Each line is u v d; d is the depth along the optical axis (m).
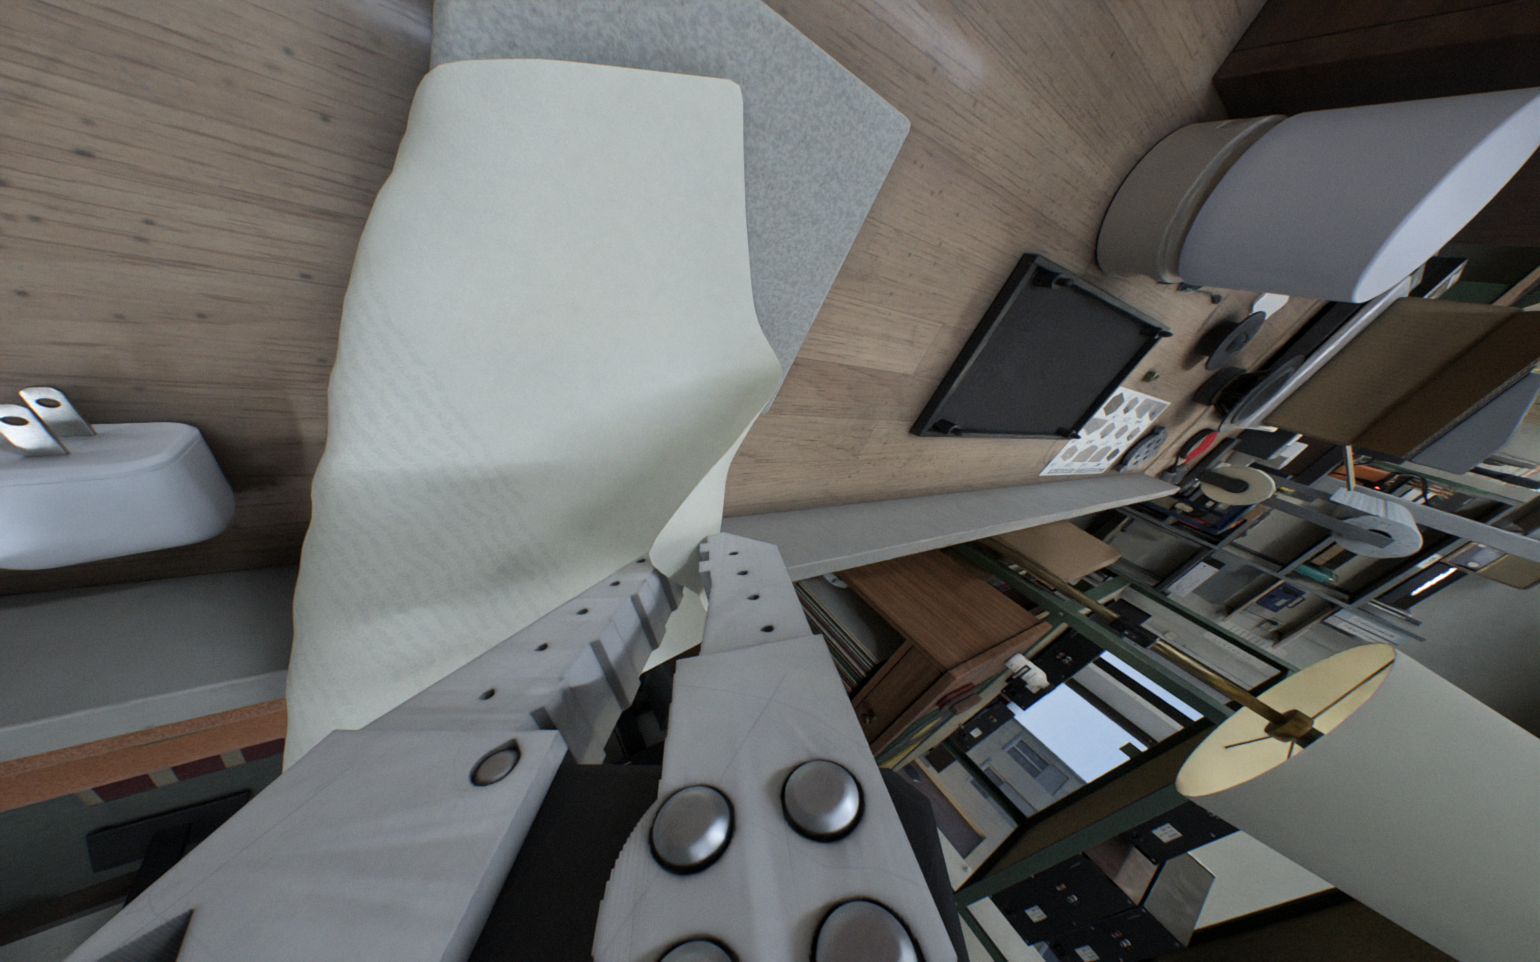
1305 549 3.500
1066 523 1.414
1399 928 0.864
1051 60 0.190
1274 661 1.089
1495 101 0.175
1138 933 1.043
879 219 0.199
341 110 0.107
